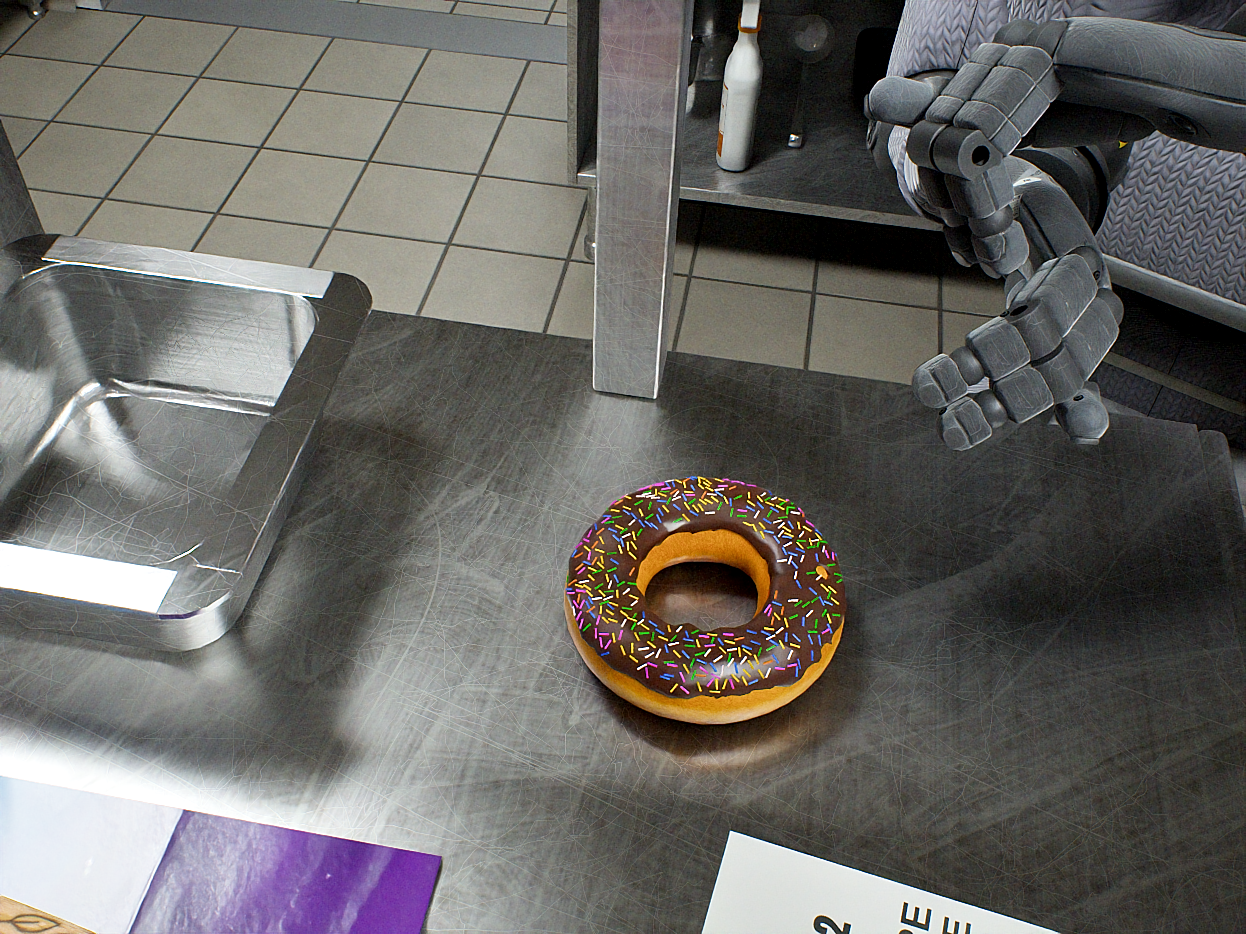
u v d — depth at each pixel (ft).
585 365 1.859
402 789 1.383
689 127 6.694
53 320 1.692
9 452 1.643
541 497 1.679
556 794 1.384
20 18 8.338
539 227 6.930
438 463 1.716
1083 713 1.474
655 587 1.582
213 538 1.345
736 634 1.414
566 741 1.429
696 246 6.861
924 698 1.482
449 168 7.291
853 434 1.777
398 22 8.438
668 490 1.567
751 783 1.400
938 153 1.345
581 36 5.904
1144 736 1.455
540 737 1.432
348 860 1.319
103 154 7.292
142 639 1.457
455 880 1.313
